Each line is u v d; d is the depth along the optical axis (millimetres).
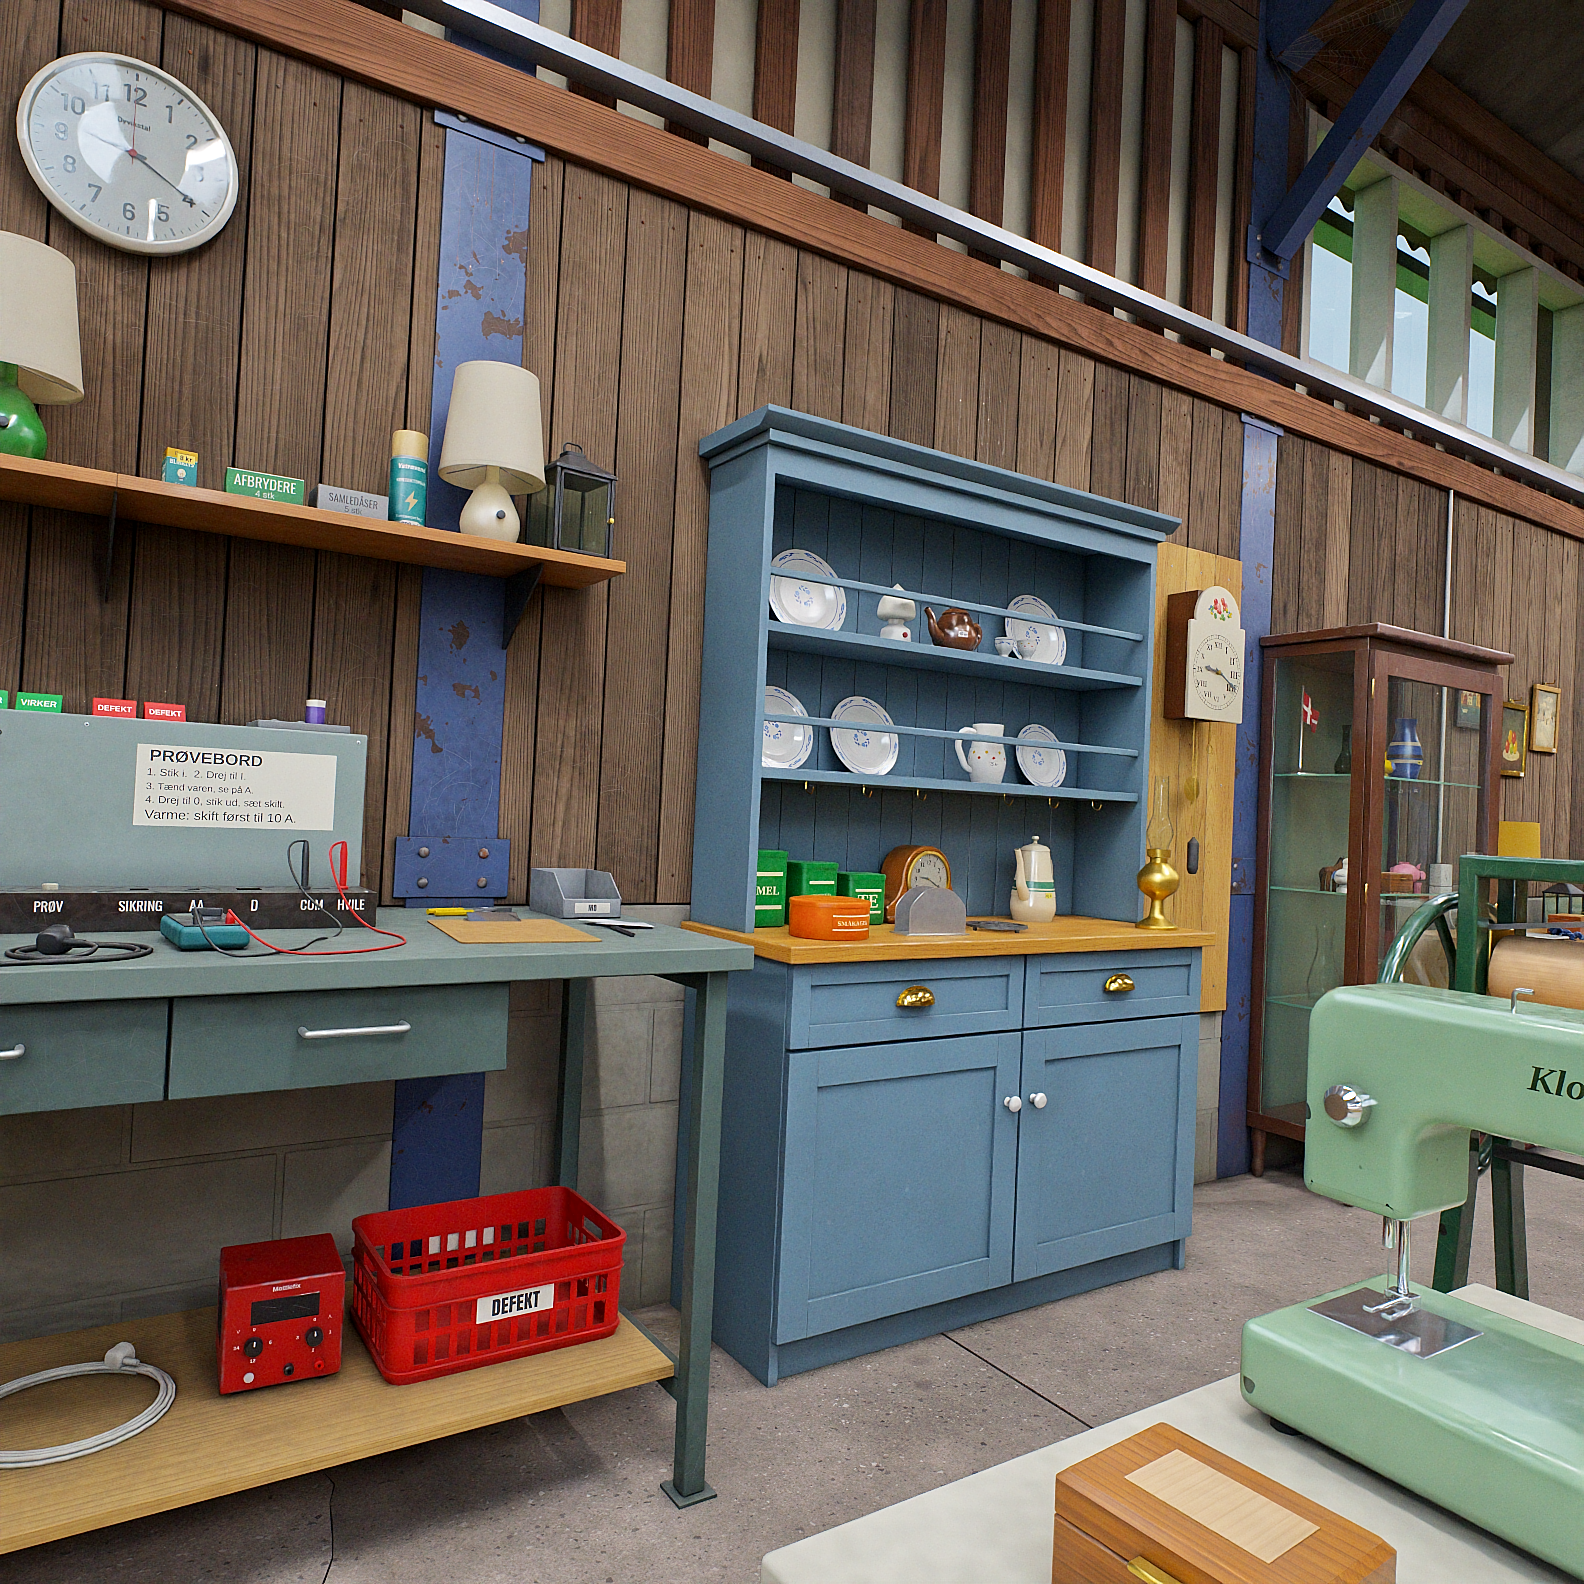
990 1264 2474
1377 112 3414
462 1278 1797
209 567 2020
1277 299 3753
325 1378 1762
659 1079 2520
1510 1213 1321
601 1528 1738
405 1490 1810
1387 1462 618
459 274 2257
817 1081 2216
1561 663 4908
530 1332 1862
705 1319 1833
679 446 2537
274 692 2081
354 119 2151
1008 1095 2500
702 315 2567
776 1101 2206
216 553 2026
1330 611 3945
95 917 1647
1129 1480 522
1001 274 3038
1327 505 3932
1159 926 2849
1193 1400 716
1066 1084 2612
